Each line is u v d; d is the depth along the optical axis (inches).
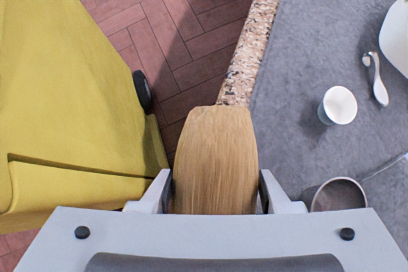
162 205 5.56
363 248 3.35
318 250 3.44
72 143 16.74
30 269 2.95
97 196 18.66
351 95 17.31
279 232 3.84
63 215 4.10
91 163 18.94
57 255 3.28
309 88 19.85
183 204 5.90
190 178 5.72
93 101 24.49
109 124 27.54
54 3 19.16
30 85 13.94
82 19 28.19
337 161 19.10
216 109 5.66
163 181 6.04
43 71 15.89
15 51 12.69
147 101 51.58
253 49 20.53
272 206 4.94
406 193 16.27
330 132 19.39
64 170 14.71
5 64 11.56
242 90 20.15
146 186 32.59
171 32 59.63
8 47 11.98
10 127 10.44
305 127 19.50
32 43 14.84
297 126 19.53
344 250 3.37
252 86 20.17
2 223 14.32
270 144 19.43
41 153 12.70
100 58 32.43
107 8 61.26
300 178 19.06
